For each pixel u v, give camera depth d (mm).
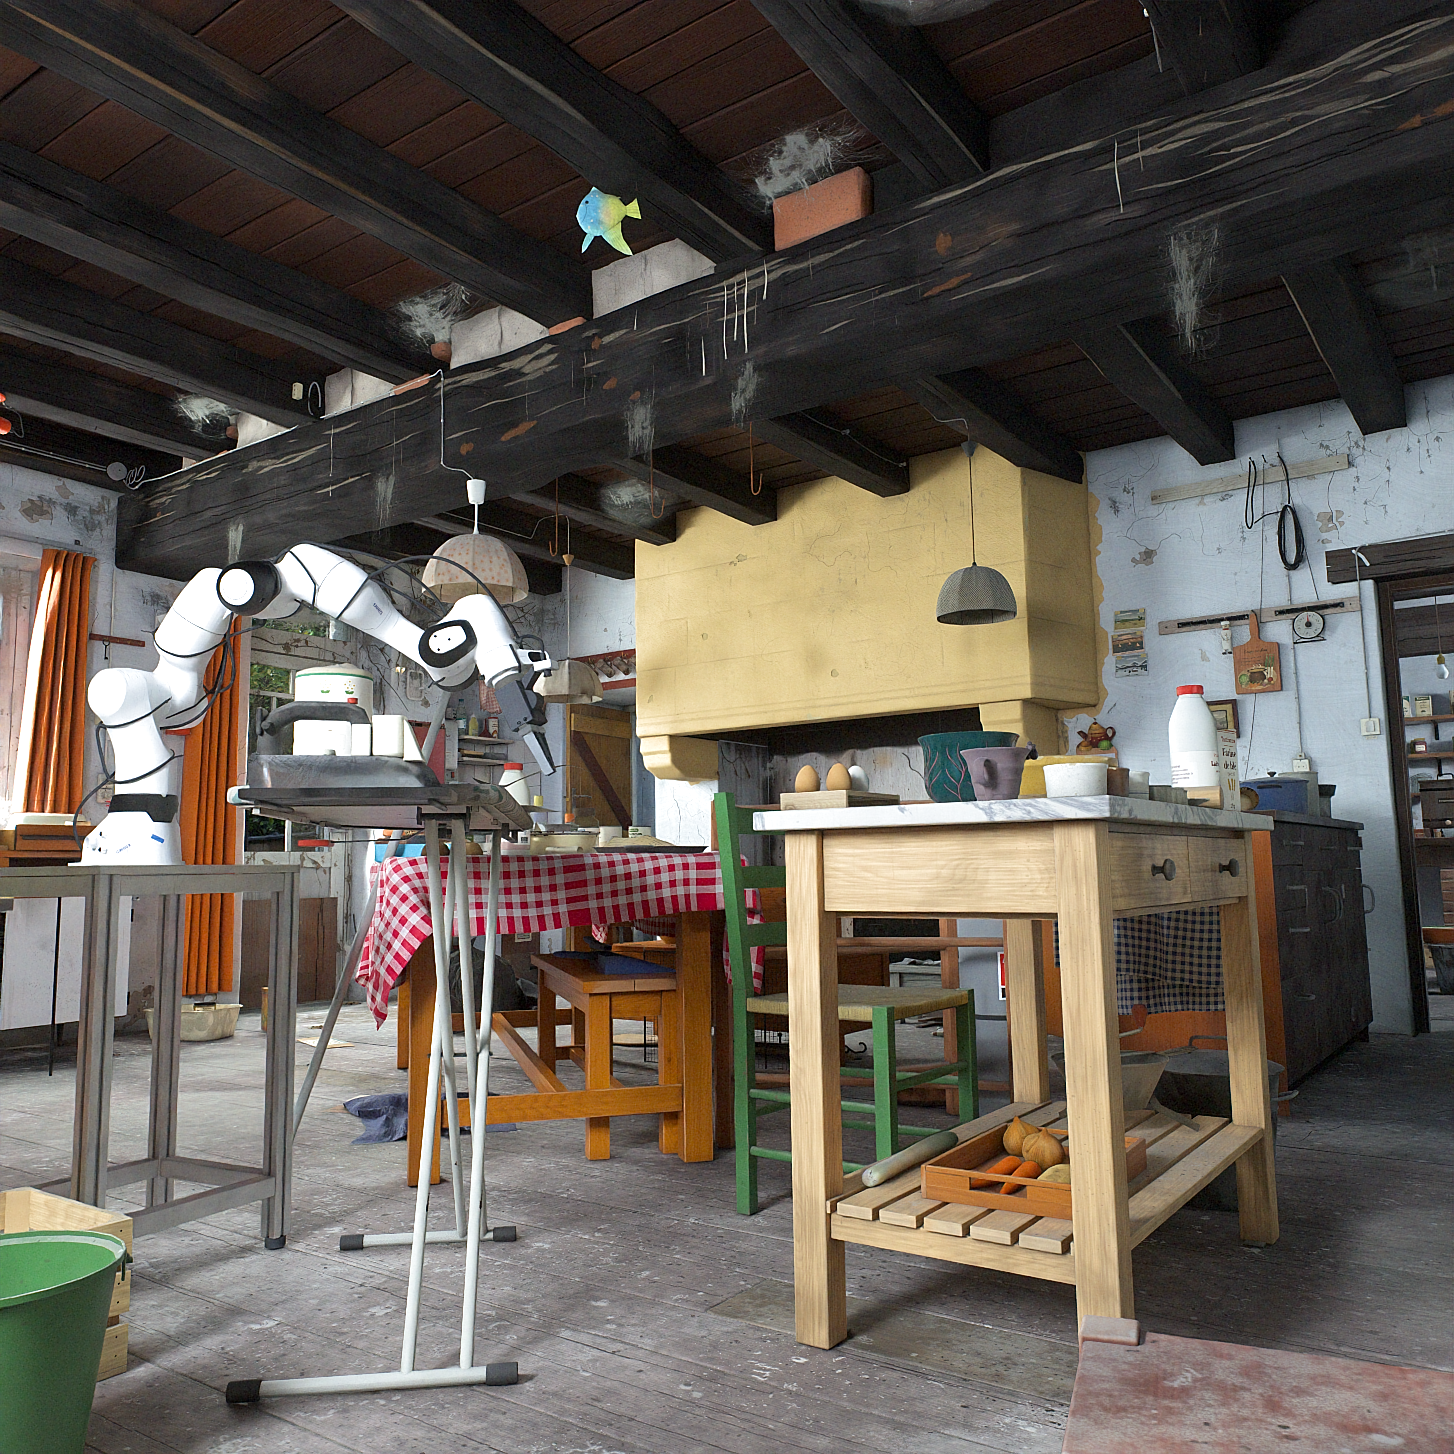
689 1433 1558
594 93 3060
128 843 2303
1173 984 2581
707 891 2991
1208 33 2717
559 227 3833
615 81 3137
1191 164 2889
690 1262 2233
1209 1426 591
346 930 7066
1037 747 5721
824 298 3479
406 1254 2308
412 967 2866
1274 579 5447
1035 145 3219
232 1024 5513
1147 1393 629
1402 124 2621
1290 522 5432
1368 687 5181
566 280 4017
